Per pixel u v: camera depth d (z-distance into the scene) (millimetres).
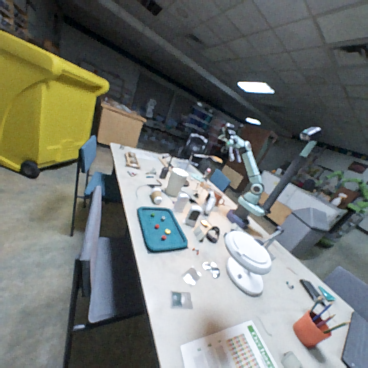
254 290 602
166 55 4946
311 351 500
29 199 1461
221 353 403
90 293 480
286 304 628
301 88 3800
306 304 670
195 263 632
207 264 646
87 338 828
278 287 695
